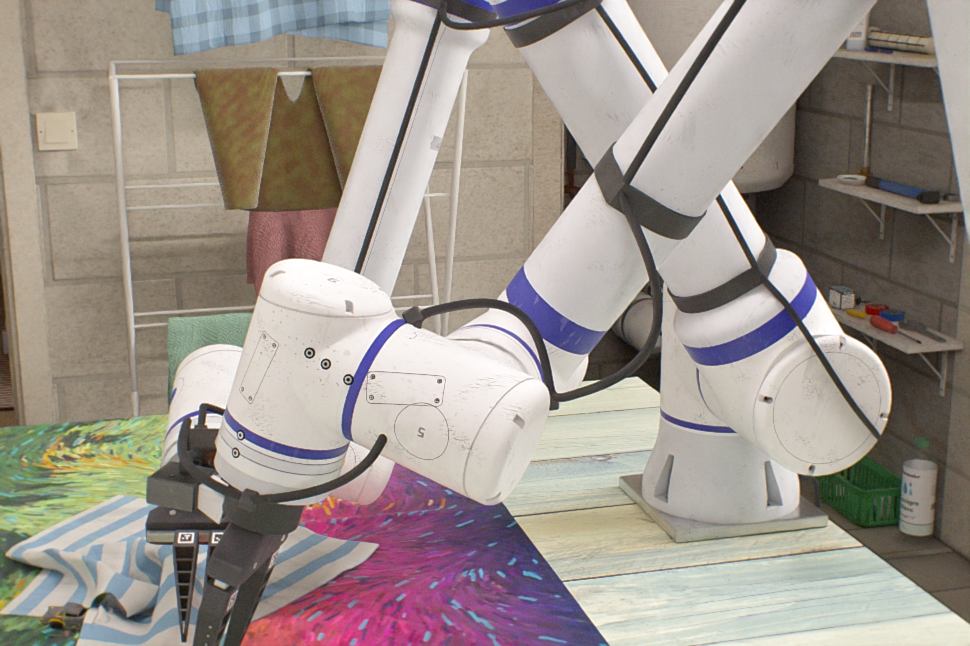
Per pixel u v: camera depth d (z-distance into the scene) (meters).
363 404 1.014
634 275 1.078
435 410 0.998
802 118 4.283
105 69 2.831
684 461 1.742
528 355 1.086
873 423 1.529
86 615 1.476
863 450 1.534
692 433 1.732
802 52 0.989
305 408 1.040
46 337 2.910
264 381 1.041
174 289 2.968
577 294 1.082
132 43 2.832
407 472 1.949
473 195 3.088
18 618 1.516
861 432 1.528
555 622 1.497
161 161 2.901
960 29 0.809
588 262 1.071
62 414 2.970
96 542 1.711
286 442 1.048
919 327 3.637
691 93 1.016
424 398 1.001
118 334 2.960
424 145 1.527
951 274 3.568
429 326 3.131
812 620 1.501
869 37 3.752
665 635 1.468
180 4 2.574
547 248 1.096
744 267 1.478
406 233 1.556
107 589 1.477
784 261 1.513
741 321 1.477
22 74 2.781
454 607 1.533
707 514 1.723
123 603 1.478
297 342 1.025
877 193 3.614
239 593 1.178
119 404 2.995
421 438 1.003
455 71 1.522
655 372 4.678
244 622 1.183
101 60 2.825
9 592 1.580
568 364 1.120
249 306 2.753
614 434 2.107
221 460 1.080
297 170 2.468
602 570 1.628
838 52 3.724
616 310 1.100
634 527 1.754
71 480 1.928
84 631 1.461
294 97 2.940
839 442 1.525
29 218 2.847
